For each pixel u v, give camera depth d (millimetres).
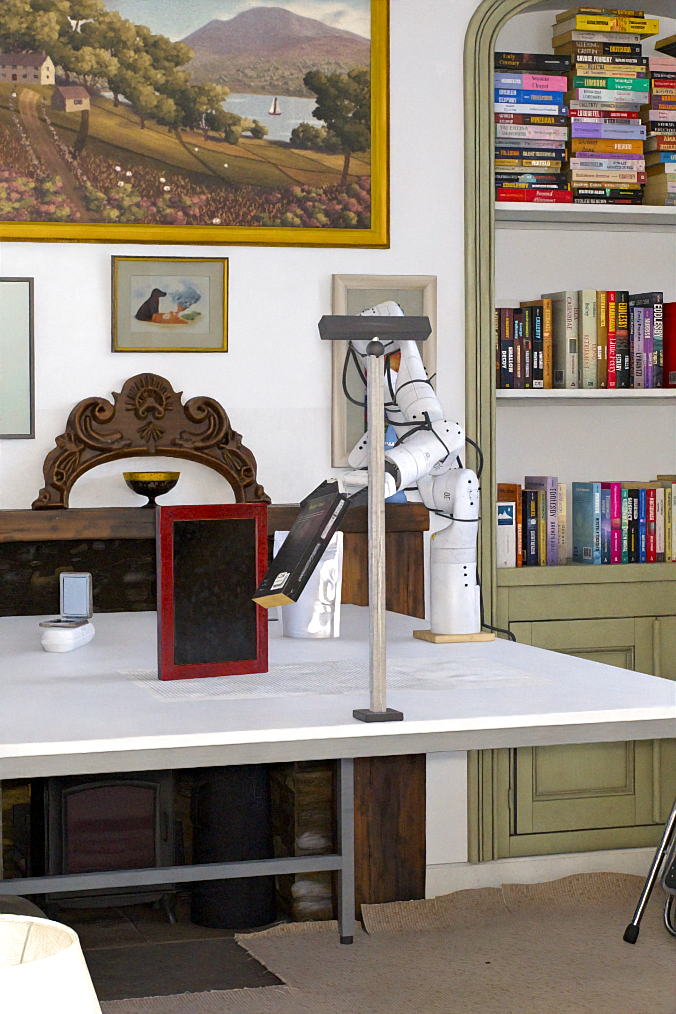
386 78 5243
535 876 5463
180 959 4915
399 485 3671
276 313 5207
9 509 5016
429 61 5309
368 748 3070
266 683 3535
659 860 5065
